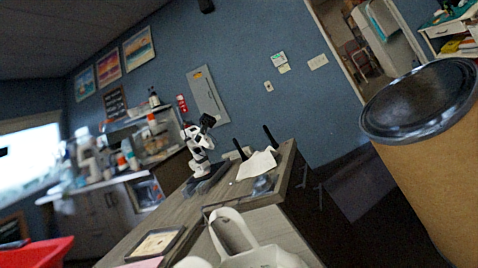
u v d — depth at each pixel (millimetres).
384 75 3648
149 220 262
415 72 821
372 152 1358
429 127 387
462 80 472
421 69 814
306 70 1744
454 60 659
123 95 1495
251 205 324
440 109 416
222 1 1987
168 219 268
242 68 1738
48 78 1228
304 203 417
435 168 337
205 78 1642
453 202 285
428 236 397
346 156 1416
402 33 2975
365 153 1395
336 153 1439
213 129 1488
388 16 2807
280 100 1636
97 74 1562
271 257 203
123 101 1467
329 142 1484
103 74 1559
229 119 1526
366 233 548
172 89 1609
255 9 1957
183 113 1522
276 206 328
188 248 187
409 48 2883
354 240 444
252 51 1802
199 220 258
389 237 476
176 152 1179
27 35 722
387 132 473
